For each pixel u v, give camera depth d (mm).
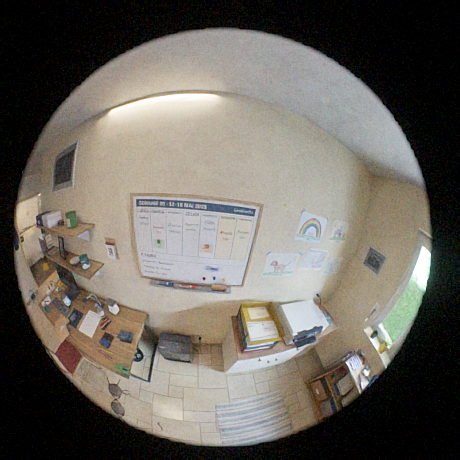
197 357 1178
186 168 628
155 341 1169
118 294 939
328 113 335
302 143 591
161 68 173
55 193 464
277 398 566
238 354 705
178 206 692
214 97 458
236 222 754
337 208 778
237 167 647
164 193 651
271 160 638
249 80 307
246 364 790
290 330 772
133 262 815
